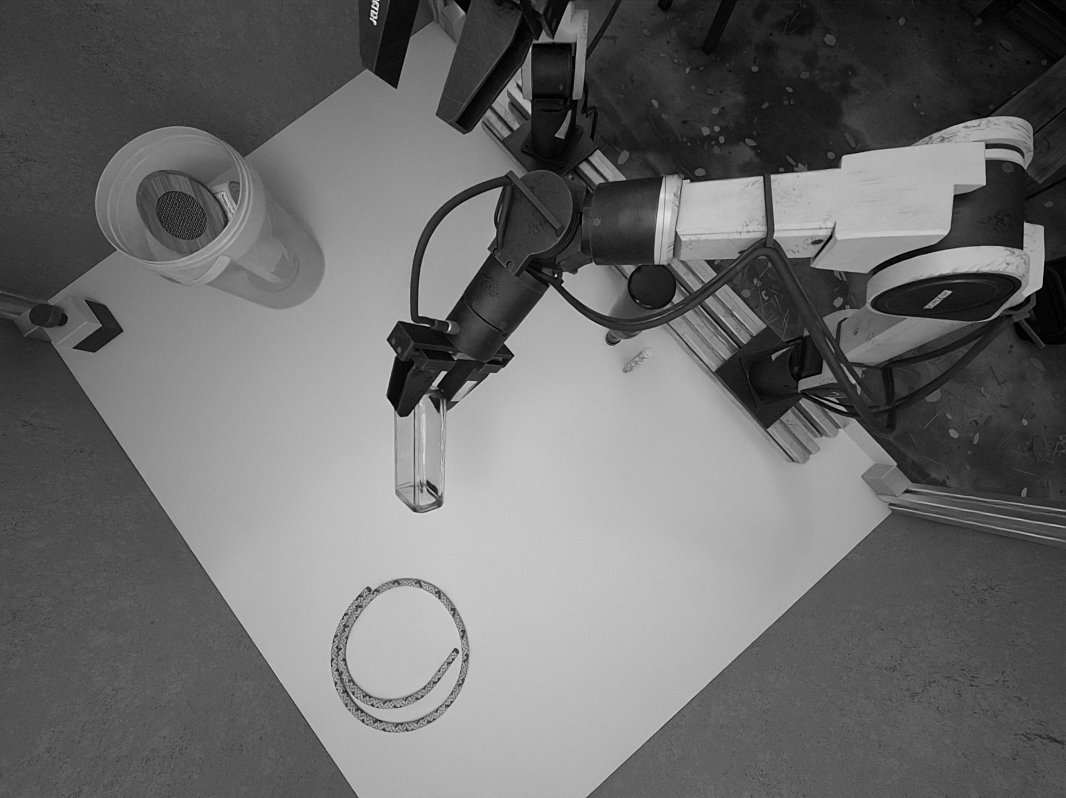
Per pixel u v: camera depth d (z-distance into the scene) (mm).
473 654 571
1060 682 319
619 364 623
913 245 189
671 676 563
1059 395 1480
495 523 594
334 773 546
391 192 668
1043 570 392
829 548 581
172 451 617
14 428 510
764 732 450
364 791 550
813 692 449
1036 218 1577
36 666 381
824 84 1671
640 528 590
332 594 585
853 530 584
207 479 611
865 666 433
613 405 614
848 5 1719
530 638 572
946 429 1476
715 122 1657
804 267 1568
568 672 566
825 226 198
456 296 642
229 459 614
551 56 473
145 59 508
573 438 609
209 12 512
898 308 220
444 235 656
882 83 1667
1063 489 1441
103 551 498
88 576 466
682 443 605
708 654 565
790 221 204
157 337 642
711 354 581
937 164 182
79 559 470
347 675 563
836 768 375
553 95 510
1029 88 1154
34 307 569
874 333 318
